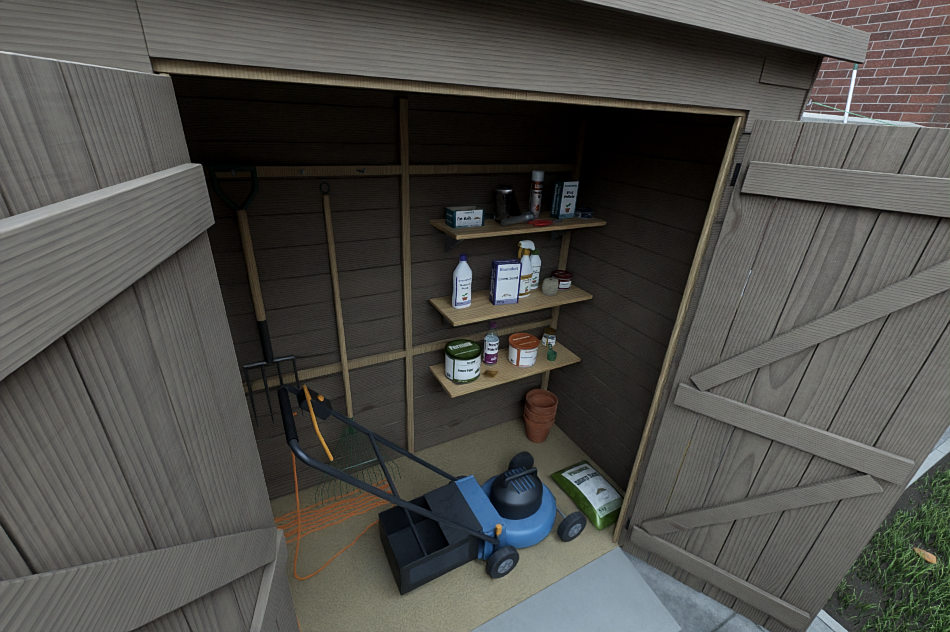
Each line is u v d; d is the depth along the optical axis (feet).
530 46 2.453
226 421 2.101
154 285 1.499
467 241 6.224
